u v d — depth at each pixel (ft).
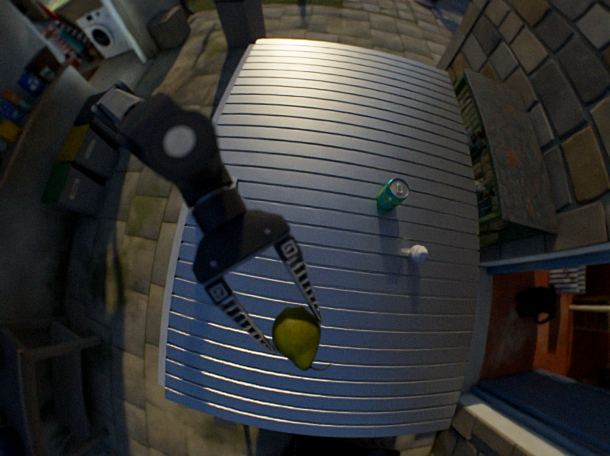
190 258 2.054
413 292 1.968
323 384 1.792
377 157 2.272
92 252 4.703
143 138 0.421
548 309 3.688
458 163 2.306
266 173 2.234
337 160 2.265
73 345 3.163
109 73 6.506
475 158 3.774
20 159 2.640
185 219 2.150
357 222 2.119
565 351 3.784
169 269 2.039
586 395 1.740
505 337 4.117
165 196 5.008
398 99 2.474
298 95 2.471
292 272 0.812
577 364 3.585
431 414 1.662
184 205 2.183
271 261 2.047
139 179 5.155
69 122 3.873
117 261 4.650
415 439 3.632
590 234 1.503
